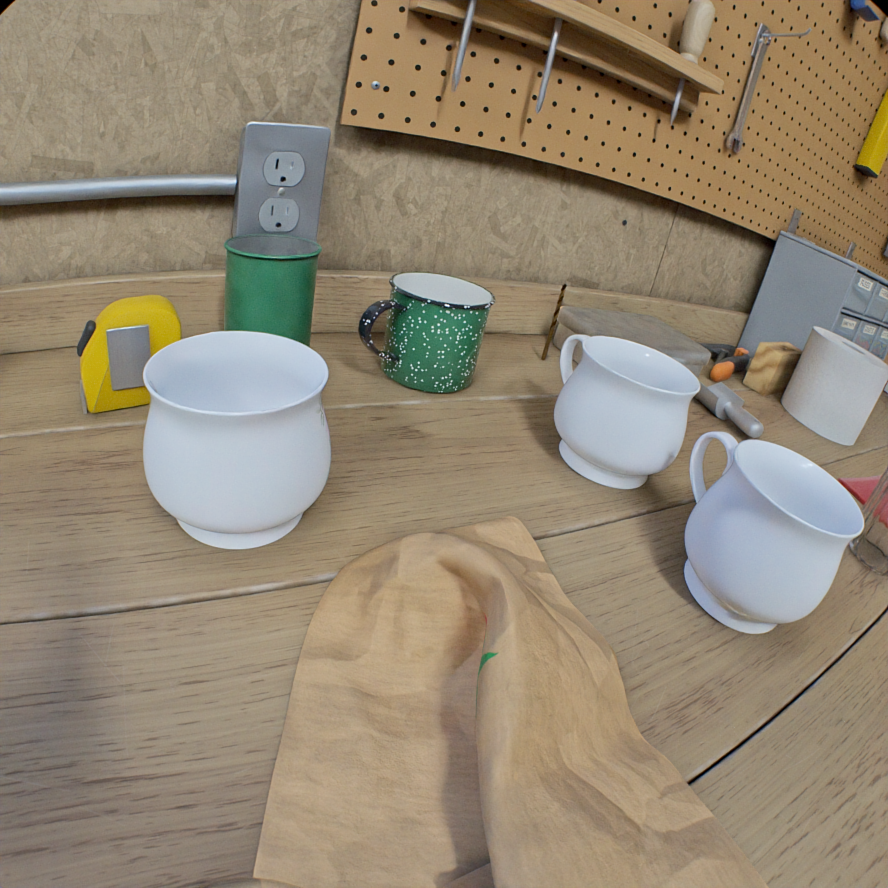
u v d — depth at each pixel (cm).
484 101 43.4
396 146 45.2
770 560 23.9
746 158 59.5
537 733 16.4
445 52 39.1
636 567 30.7
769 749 20.5
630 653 25.0
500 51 40.7
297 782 16.6
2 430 29.1
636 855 13.5
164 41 31.2
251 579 24.6
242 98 36.9
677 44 45.9
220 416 20.7
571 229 58.7
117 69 30.9
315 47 36.6
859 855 16.0
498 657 17.7
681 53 44.1
